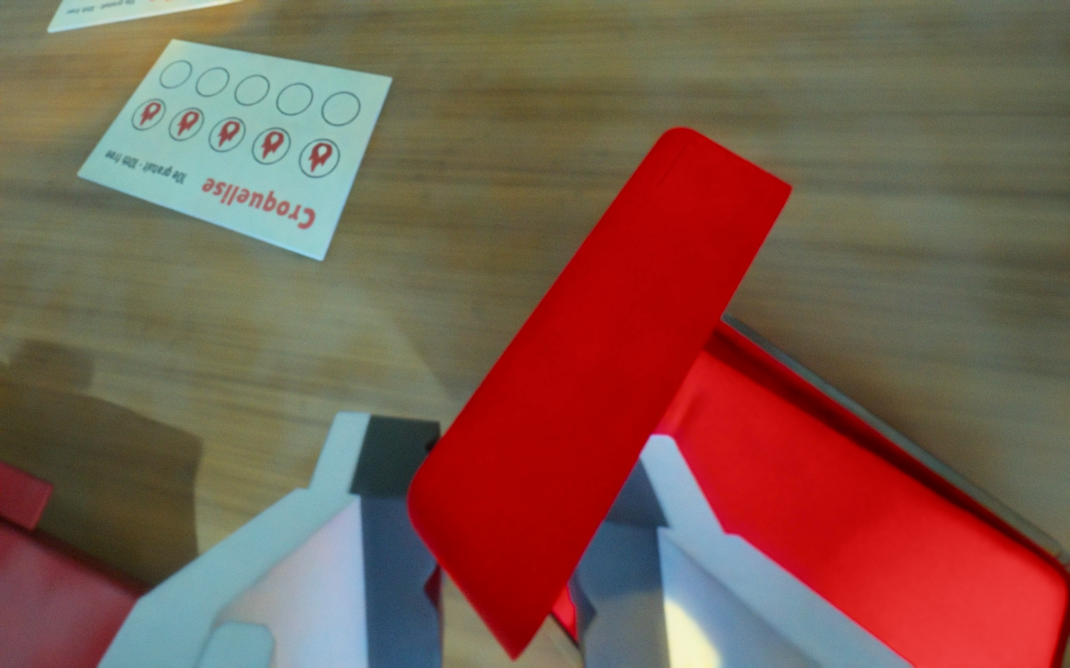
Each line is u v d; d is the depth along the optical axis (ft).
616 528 0.188
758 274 0.360
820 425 0.278
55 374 0.429
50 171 0.570
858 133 0.403
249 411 0.379
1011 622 0.225
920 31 0.442
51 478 0.382
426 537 0.171
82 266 0.487
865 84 0.425
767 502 0.263
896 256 0.349
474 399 0.188
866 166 0.387
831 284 0.347
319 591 0.186
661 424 0.292
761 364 0.320
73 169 0.564
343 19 0.613
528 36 0.535
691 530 0.183
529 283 0.390
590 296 0.197
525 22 0.547
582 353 0.187
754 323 0.344
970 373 0.305
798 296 0.347
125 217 0.510
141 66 0.644
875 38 0.448
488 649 0.282
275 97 0.555
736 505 0.265
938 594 0.233
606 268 0.202
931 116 0.398
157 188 0.516
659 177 0.219
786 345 0.333
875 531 0.249
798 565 0.247
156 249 0.480
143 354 0.423
